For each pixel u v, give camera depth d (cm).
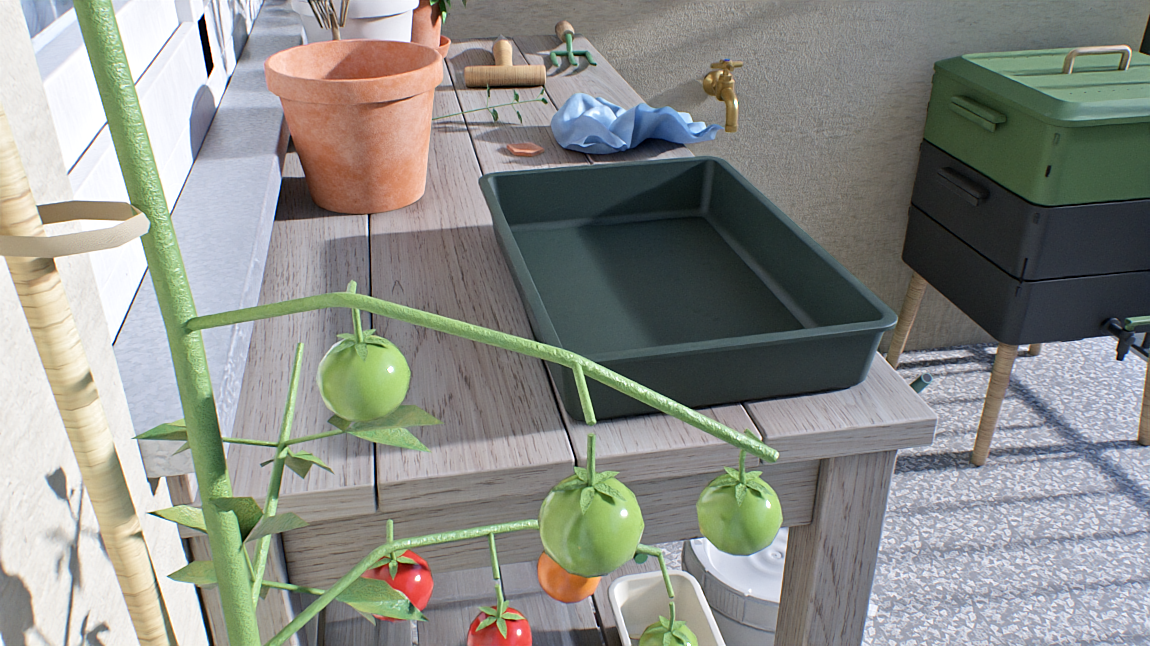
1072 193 162.9
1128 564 166.1
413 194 95.1
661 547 169.2
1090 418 204.3
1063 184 161.7
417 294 78.3
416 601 40.5
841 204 206.9
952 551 168.5
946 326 227.5
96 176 57.6
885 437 63.0
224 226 72.8
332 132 88.1
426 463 58.6
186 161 83.1
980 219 179.0
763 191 201.9
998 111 171.0
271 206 80.4
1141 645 150.6
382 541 61.4
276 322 74.2
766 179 200.7
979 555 167.7
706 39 184.5
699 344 60.2
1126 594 159.9
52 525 37.3
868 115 198.4
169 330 29.4
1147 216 168.1
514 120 120.0
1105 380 217.4
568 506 25.9
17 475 34.6
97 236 26.0
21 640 33.8
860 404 64.2
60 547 38.0
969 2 191.3
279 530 33.6
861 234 211.3
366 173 90.6
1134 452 193.9
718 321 73.7
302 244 87.0
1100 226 167.2
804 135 197.7
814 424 62.2
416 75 87.5
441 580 124.6
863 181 205.3
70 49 62.1
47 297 27.1
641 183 90.3
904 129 201.5
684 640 43.5
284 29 132.8
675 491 64.1
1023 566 165.4
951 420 203.5
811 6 185.5
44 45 63.0
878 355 69.8
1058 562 166.3
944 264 192.0
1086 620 154.9
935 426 63.4
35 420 36.6
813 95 194.0
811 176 202.4
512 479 58.8
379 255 85.0
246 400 64.7
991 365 222.9
